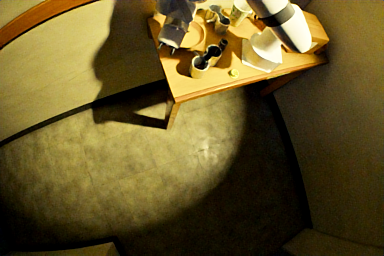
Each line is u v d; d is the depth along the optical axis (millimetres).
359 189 719
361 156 701
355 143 738
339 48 687
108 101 1189
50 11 327
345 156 825
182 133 1266
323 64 791
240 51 632
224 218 1183
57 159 1022
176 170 1199
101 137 1138
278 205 1289
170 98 660
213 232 1142
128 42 690
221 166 1269
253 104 1442
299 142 1238
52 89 718
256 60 587
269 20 305
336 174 915
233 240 1152
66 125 1093
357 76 634
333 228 943
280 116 1378
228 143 1319
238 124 1371
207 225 1147
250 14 663
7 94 510
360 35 527
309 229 1228
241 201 1238
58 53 528
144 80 1125
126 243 997
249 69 621
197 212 1158
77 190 1012
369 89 581
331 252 780
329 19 667
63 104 921
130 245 1000
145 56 856
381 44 426
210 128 1317
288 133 1343
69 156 1052
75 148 1076
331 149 936
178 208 1139
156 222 1084
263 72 633
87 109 1153
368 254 480
